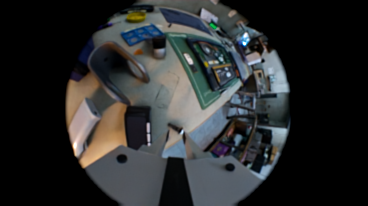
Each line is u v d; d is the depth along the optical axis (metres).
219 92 0.239
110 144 0.102
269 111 2.071
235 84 0.325
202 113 0.204
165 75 0.157
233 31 0.398
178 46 0.167
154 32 0.133
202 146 1.220
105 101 0.101
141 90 0.136
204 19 0.251
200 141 1.189
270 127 1.123
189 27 0.191
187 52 0.180
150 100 0.145
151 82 0.145
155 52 0.124
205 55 0.200
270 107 1.960
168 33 0.152
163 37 0.097
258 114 2.951
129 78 0.123
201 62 0.187
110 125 0.106
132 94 0.128
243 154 0.612
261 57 0.788
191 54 0.186
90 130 0.059
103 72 0.076
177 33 0.165
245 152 0.618
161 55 0.133
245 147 0.702
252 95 0.895
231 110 1.687
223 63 0.249
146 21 0.116
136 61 0.068
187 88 0.182
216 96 0.230
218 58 0.226
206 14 0.205
